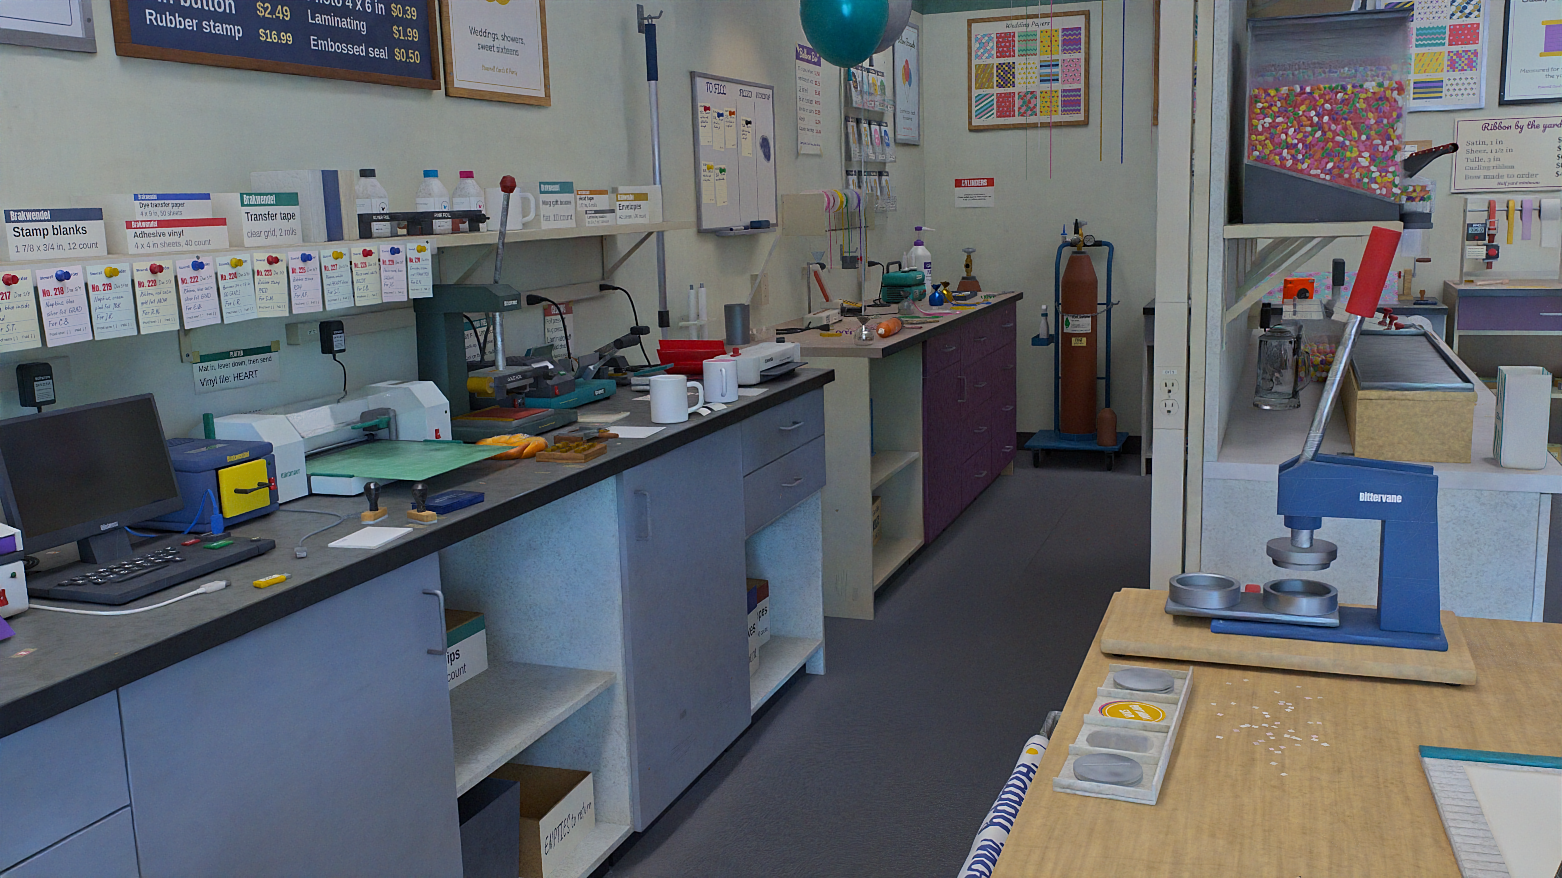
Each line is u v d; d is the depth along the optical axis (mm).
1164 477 2571
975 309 5542
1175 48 2432
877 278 6412
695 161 4406
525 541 2738
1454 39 6191
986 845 1118
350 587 1832
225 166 2474
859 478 4347
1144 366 6406
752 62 4851
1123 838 992
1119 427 7039
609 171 3864
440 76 3047
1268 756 1126
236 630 1634
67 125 2152
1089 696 1272
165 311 2029
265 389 2590
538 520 2718
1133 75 6713
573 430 2718
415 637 2024
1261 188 2527
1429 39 6227
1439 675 1261
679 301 4337
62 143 2145
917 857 2825
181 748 1598
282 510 2169
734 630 3213
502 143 3337
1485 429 2777
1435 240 6370
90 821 1478
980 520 5716
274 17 2558
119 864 1517
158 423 1933
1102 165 6840
